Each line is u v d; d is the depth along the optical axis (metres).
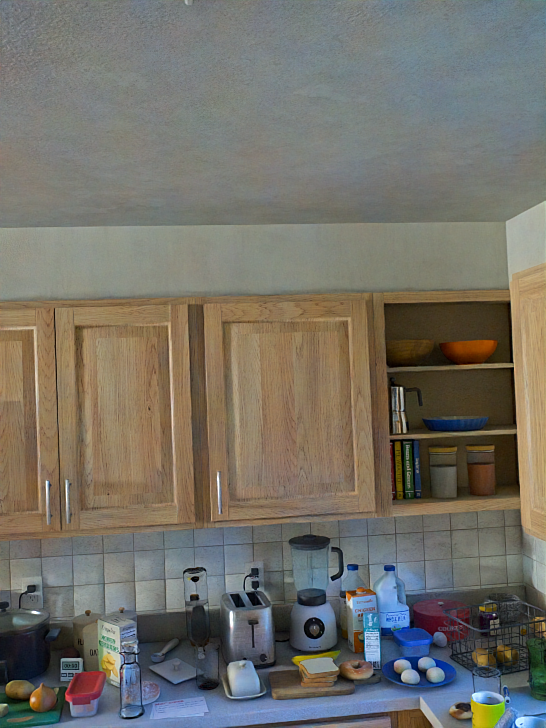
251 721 1.990
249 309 2.339
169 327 2.309
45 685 2.226
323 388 2.361
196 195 2.239
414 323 2.732
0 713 1.987
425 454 2.720
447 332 2.746
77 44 1.235
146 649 2.500
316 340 2.363
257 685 2.085
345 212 2.542
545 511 1.918
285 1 1.123
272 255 2.683
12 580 2.534
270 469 2.331
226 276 2.660
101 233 2.610
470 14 1.186
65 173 1.961
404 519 2.710
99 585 2.569
